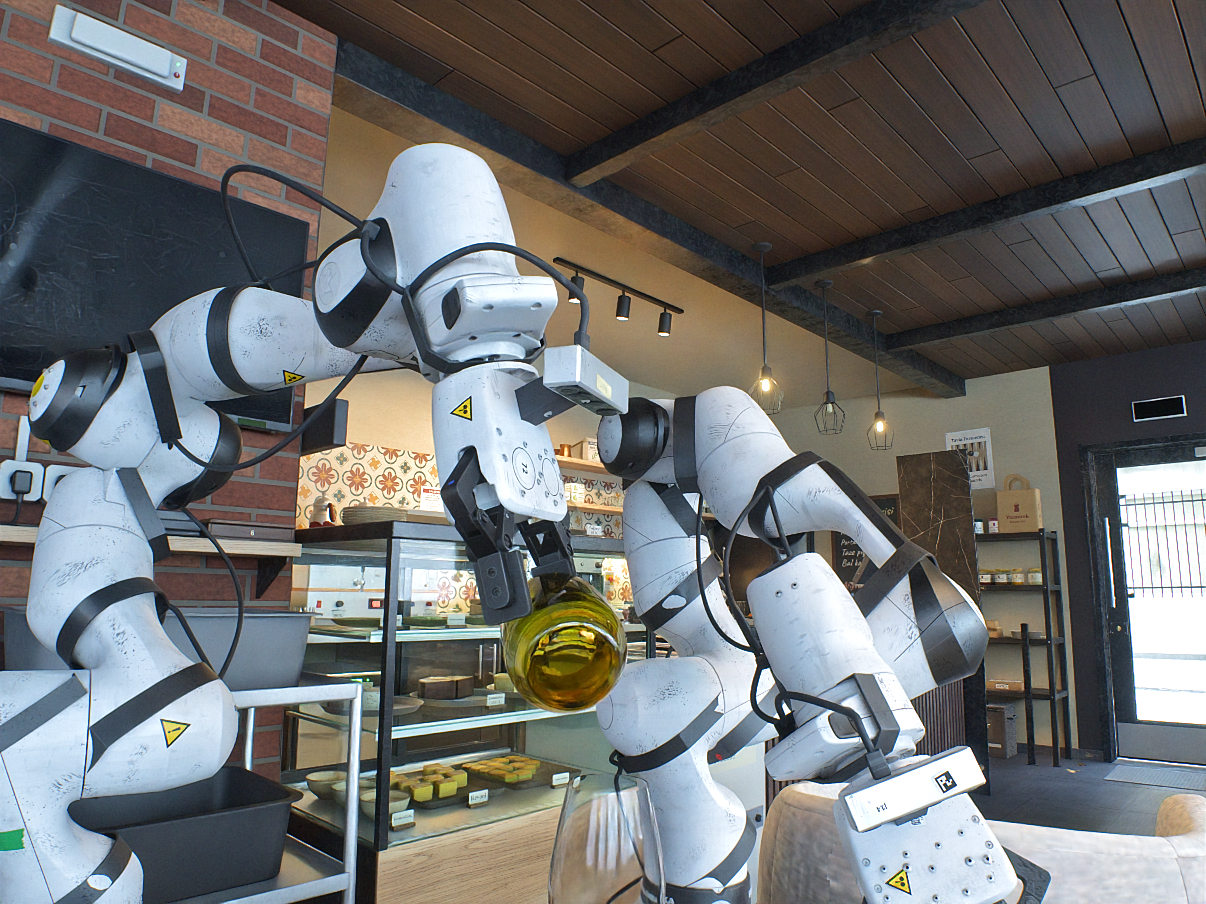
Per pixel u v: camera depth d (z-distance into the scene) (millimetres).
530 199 3264
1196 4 2037
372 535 1773
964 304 4356
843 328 4465
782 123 2689
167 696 673
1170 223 3317
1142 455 5151
